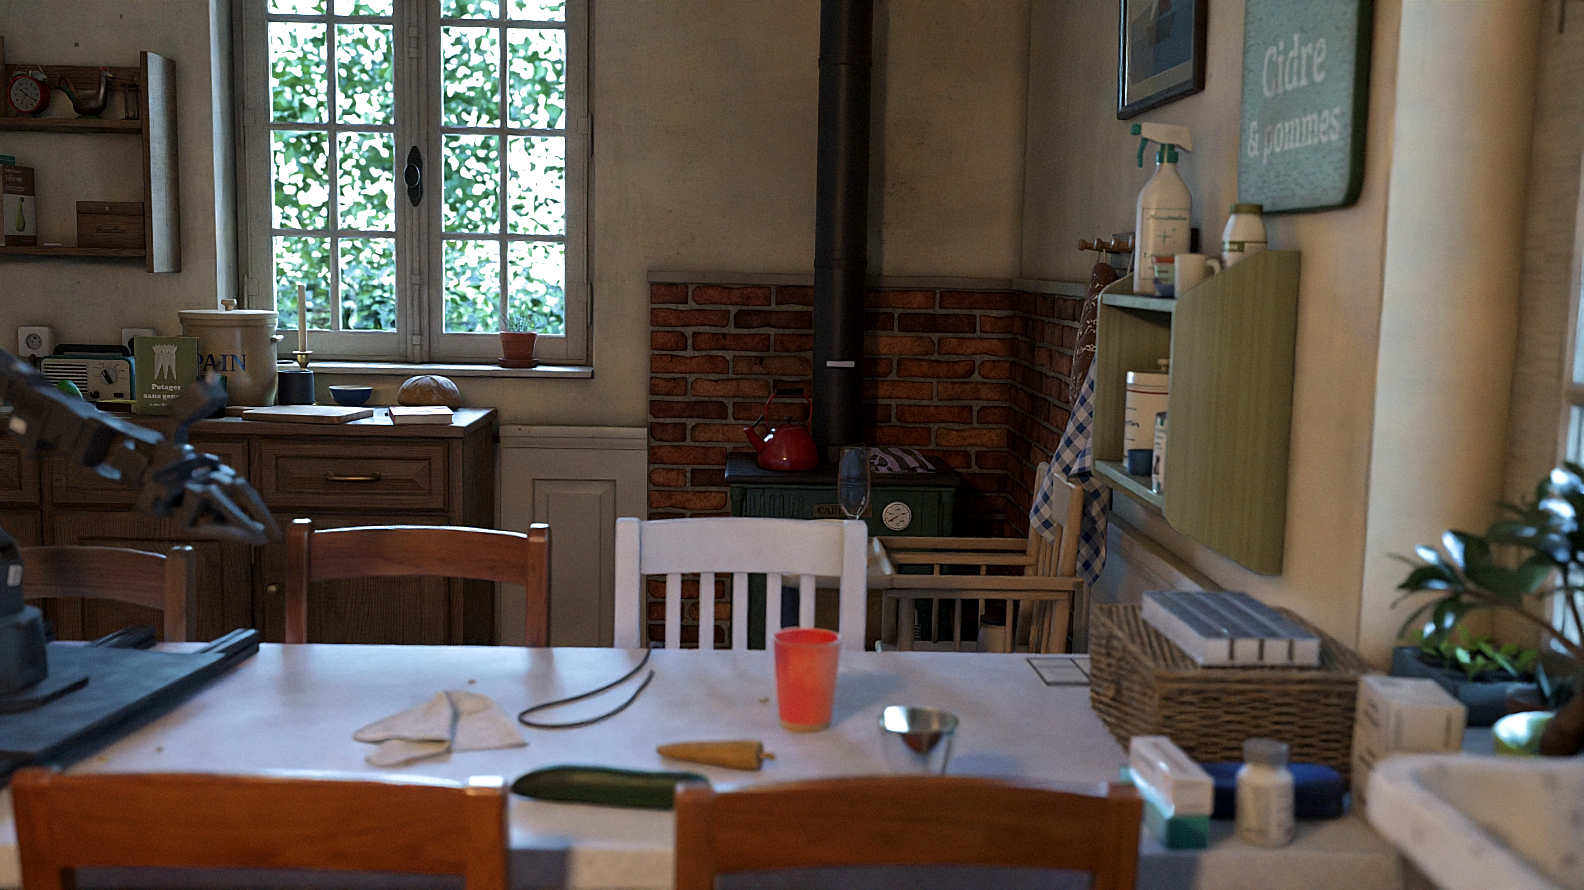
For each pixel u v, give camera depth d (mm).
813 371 3852
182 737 1644
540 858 1354
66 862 1255
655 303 4033
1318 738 1534
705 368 4057
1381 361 1764
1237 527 2043
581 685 1877
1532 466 1693
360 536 2103
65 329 4011
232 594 3611
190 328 3760
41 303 4001
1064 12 3549
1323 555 1906
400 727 1687
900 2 3978
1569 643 1319
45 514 3594
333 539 2094
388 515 3613
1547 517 1349
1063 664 2018
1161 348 2449
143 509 1484
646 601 4135
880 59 3994
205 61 3939
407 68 4090
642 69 3977
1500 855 840
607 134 3995
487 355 4206
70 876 1279
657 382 4055
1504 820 993
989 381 4092
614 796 1449
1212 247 2385
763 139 4010
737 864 1267
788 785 1247
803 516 3589
